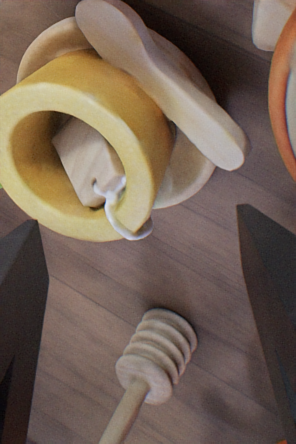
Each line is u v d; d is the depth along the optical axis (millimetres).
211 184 276
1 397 103
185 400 336
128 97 241
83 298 337
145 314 320
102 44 249
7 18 285
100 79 242
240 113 257
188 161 263
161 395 300
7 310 105
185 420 342
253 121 256
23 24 283
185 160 264
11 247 112
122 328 334
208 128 241
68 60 254
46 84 239
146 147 235
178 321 312
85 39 260
